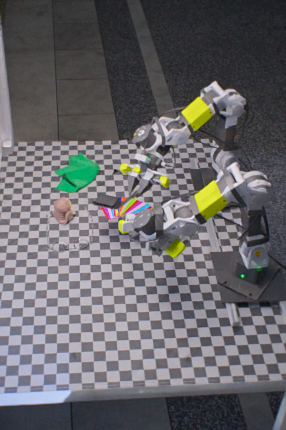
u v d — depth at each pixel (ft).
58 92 14.611
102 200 6.188
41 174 7.299
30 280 6.000
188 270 6.169
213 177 6.955
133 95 14.616
